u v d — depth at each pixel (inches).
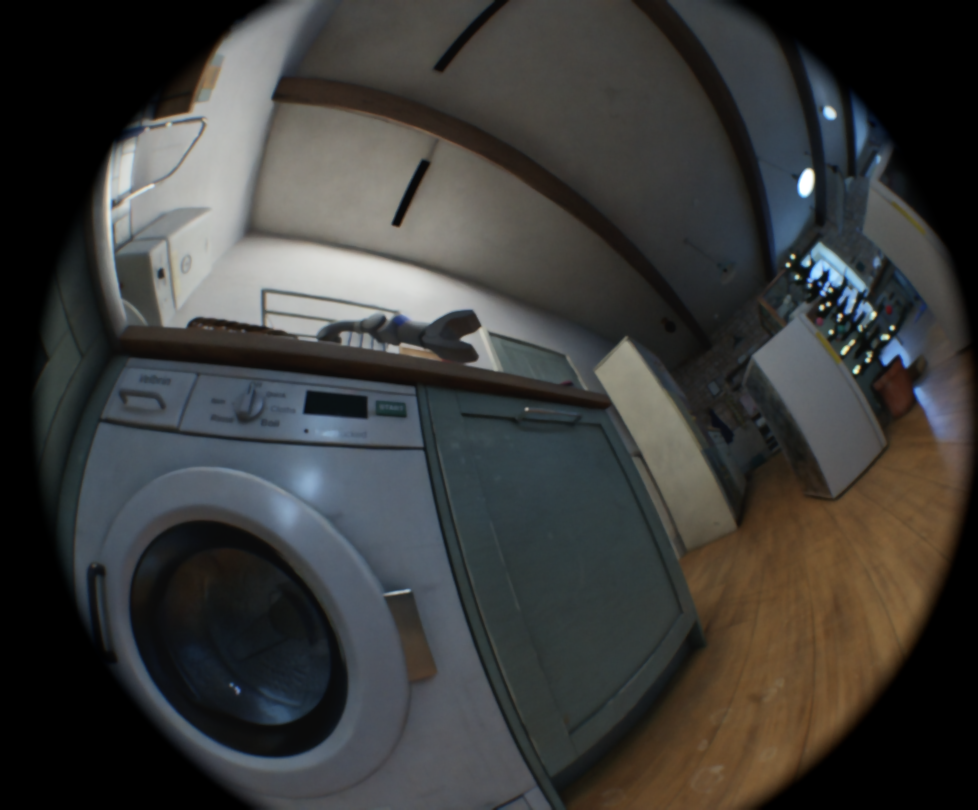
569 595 14.98
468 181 64.21
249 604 11.86
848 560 8.56
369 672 6.09
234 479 7.49
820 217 70.16
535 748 6.40
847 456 19.89
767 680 5.86
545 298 116.17
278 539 7.47
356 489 12.26
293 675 9.98
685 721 7.38
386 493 13.10
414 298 68.90
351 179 50.90
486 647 10.26
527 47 25.34
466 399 20.91
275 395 12.09
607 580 17.28
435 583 11.45
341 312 50.51
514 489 18.43
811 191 56.87
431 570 11.80
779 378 32.72
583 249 97.68
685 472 66.53
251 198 37.54
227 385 10.21
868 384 24.87
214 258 33.14
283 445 11.04
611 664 12.35
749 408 145.55
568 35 20.44
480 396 22.02
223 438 9.05
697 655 15.69
